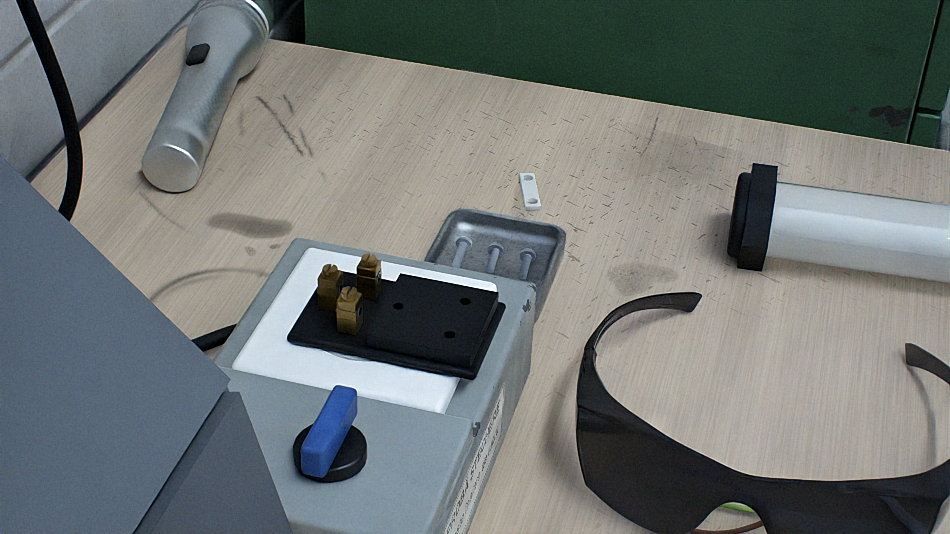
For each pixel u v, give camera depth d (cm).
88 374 10.8
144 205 75.5
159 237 73.3
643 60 101.8
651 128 83.6
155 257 71.9
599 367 66.4
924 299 71.4
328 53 89.3
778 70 99.5
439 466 52.3
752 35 98.6
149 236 73.3
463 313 57.8
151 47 95.2
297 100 84.7
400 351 56.5
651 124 83.9
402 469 52.1
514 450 61.9
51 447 10.3
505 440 62.3
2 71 78.3
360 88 86.0
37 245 11.0
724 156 81.4
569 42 102.5
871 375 66.7
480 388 57.3
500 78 87.6
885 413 64.6
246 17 84.3
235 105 84.0
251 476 12.0
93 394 10.7
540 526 58.4
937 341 68.8
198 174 75.7
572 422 63.4
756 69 99.9
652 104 85.8
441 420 54.3
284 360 56.7
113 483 10.5
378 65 88.4
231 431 11.7
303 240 64.8
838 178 80.0
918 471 61.7
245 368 56.4
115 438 10.7
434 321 57.3
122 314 11.3
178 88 79.3
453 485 53.1
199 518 11.2
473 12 103.2
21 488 9.9
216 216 75.0
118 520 10.4
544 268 71.6
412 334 56.6
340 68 87.9
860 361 67.5
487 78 87.6
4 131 79.6
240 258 72.1
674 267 72.8
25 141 82.0
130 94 84.5
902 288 72.1
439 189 77.7
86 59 87.0
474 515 58.8
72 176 68.9
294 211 75.6
